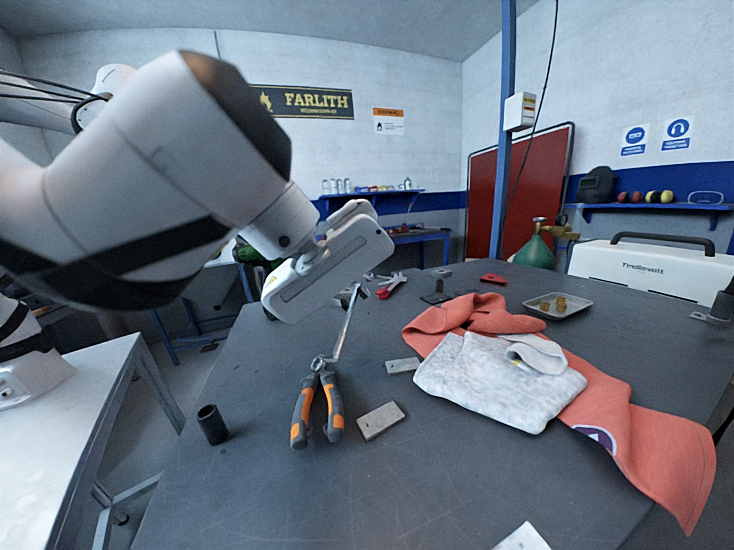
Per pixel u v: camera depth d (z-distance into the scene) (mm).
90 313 1743
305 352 441
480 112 2384
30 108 351
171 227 112
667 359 305
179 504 199
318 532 176
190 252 130
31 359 437
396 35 1967
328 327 533
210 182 110
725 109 850
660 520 597
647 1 979
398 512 185
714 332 340
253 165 117
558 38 1518
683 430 197
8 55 1179
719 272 423
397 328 498
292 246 227
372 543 166
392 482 209
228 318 2422
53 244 92
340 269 287
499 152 892
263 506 197
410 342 432
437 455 229
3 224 82
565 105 1622
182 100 91
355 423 278
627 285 615
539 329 409
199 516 190
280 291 278
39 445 317
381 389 329
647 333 374
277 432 274
